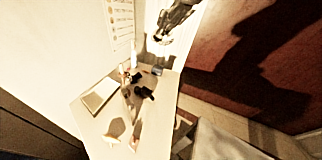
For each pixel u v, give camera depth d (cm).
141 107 28.1
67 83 33.7
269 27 46.5
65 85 33.3
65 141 42.3
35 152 32.0
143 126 23.0
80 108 31.5
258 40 50.8
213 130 25.3
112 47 49.6
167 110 25.9
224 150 21.4
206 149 22.0
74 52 33.1
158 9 45.8
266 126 66.6
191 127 32.9
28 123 28.2
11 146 26.0
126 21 55.1
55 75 29.5
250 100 65.9
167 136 20.3
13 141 26.1
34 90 25.8
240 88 66.6
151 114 25.6
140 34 82.4
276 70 51.4
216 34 61.7
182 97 101.0
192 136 33.3
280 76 51.5
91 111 29.0
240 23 52.4
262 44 50.5
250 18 49.2
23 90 23.8
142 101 30.2
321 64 41.8
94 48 40.7
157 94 32.0
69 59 32.2
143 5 73.0
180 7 20.8
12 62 20.9
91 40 38.2
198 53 74.8
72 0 28.4
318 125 50.4
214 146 22.3
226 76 69.0
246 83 63.0
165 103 28.2
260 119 67.1
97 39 40.9
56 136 37.8
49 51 26.5
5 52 19.7
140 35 83.0
